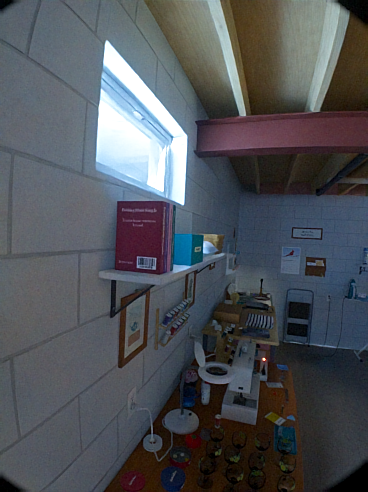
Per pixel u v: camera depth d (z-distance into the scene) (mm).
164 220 717
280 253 4042
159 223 706
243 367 1199
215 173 2227
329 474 1471
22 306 498
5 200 451
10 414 462
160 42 1022
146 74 930
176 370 1488
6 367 460
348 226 3684
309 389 2644
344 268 3714
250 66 1242
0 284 450
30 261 513
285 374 1651
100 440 767
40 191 527
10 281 470
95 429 742
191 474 873
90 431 718
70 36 552
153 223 713
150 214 716
